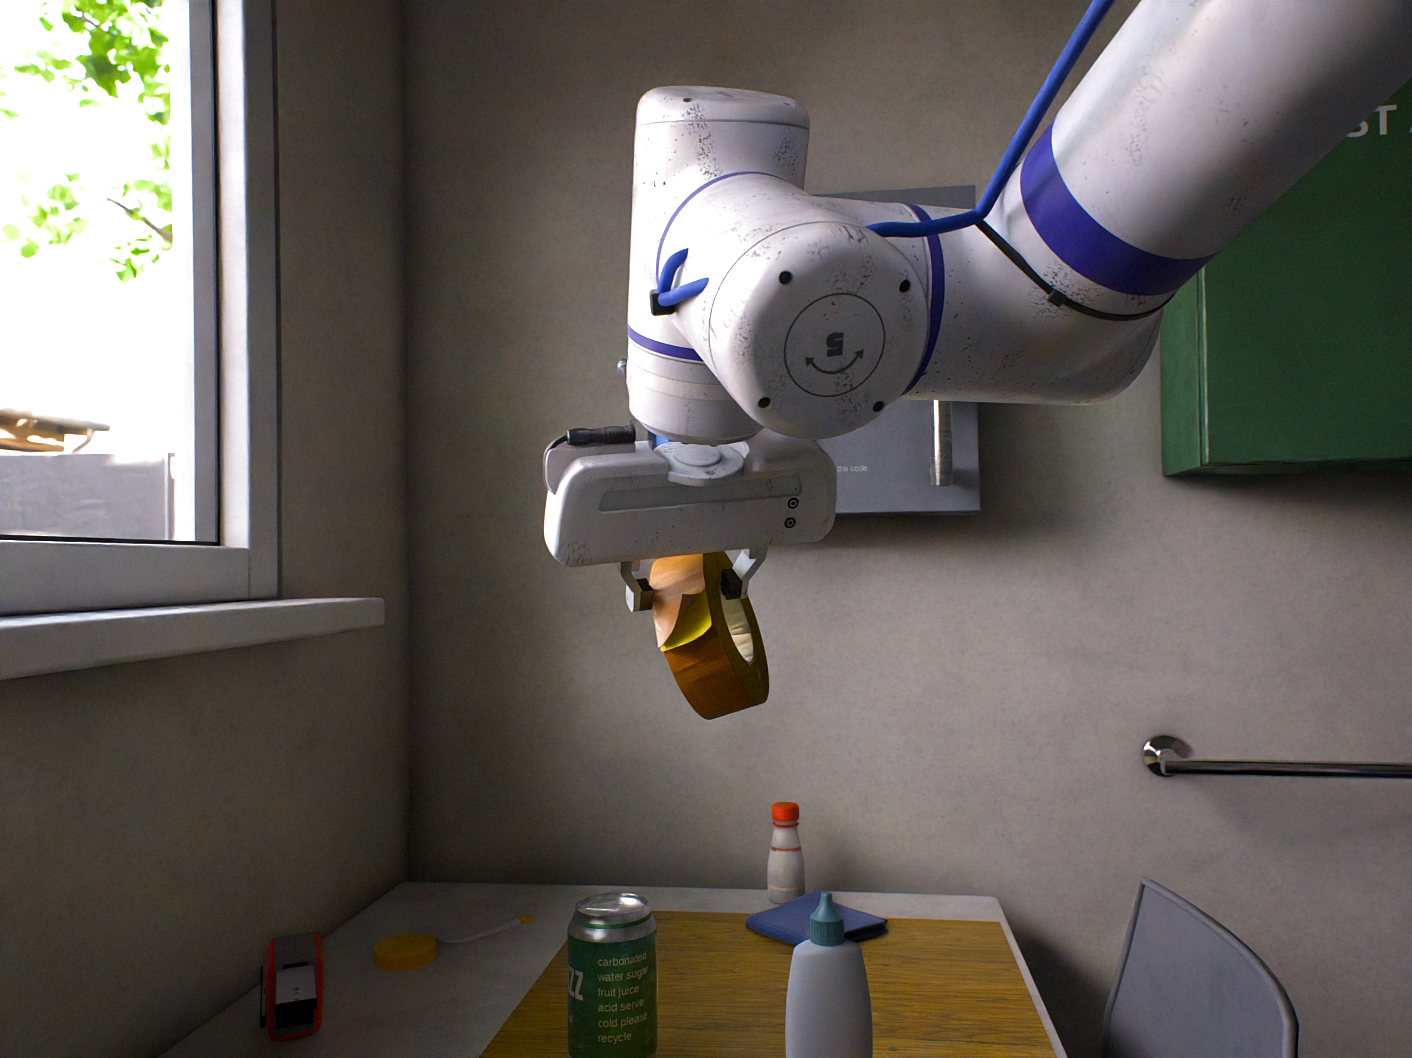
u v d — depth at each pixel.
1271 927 1.213
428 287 1.356
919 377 0.547
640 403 0.673
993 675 1.257
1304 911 1.209
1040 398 0.586
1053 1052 0.832
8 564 0.721
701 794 1.297
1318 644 1.214
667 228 0.576
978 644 1.260
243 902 0.981
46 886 0.748
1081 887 1.239
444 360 1.351
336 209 1.178
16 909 0.722
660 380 0.652
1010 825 1.250
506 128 1.348
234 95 1.015
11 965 0.718
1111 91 0.449
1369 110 0.415
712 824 1.294
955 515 1.259
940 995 0.940
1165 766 1.159
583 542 0.699
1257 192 0.445
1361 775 1.135
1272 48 0.390
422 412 1.353
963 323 0.531
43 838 0.745
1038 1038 0.856
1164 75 0.423
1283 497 1.222
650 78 1.326
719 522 0.728
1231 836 1.220
